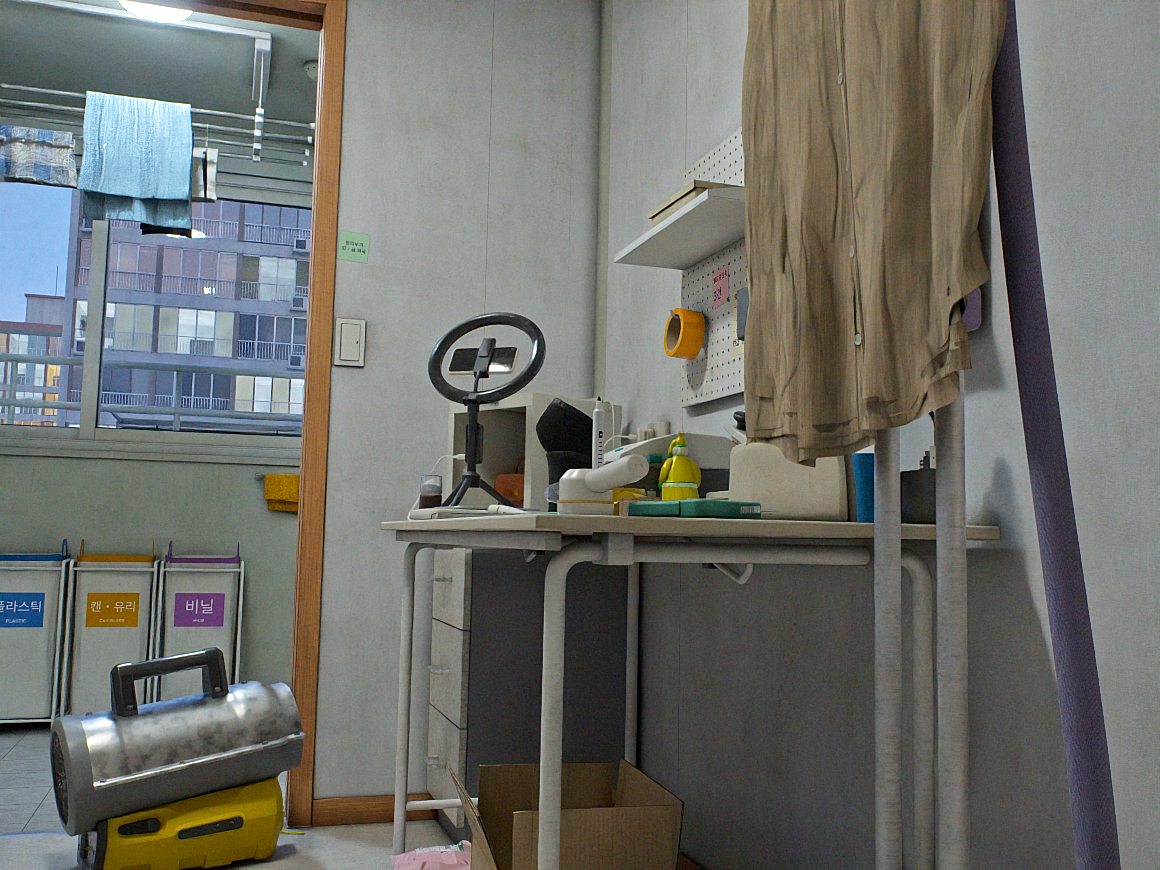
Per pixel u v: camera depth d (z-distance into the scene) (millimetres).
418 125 2911
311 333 2776
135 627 3913
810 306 1056
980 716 1415
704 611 2240
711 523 1246
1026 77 1391
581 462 1457
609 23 3026
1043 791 1301
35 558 3819
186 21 3423
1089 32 1290
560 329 2986
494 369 2349
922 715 1404
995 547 1403
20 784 3048
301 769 2673
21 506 4069
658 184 2608
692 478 1875
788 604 1909
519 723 2448
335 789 2704
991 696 1397
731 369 2128
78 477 4137
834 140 1062
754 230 1204
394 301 2851
